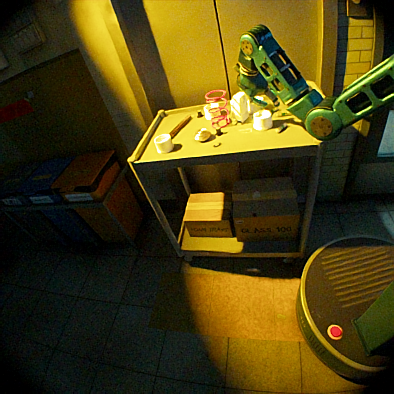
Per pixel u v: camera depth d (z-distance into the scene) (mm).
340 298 742
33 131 1334
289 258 1093
